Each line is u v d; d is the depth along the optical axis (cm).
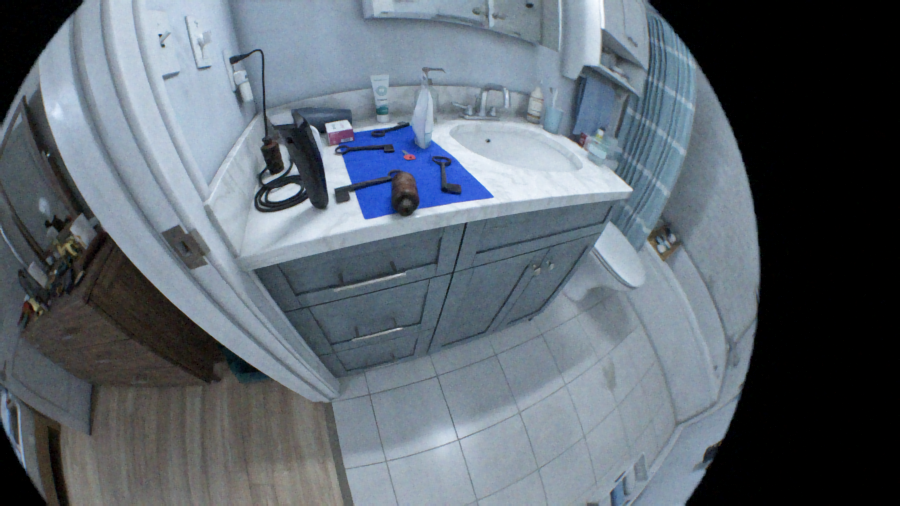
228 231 30.6
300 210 38.5
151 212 19.5
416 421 88.8
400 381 100.7
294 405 97.0
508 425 80.6
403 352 87.3
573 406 77.1
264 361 50.5
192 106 23.7
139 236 19.8
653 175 61.2
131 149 13.6
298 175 45.5
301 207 39.0
